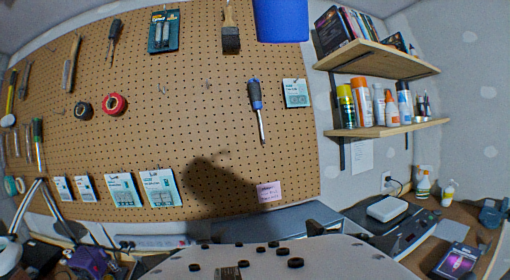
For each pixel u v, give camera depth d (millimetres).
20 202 230
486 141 308
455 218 340
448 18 302
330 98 595
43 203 298
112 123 403
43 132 315
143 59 416
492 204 186
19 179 224
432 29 429
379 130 369
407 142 729
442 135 564
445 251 223
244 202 508
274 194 529
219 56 473
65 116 348
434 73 515
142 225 449
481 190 306
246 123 501
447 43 388
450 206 431
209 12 453
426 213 389
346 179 629
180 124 456
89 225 387
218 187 488
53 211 295
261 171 517
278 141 526
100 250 301
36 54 253
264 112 512
